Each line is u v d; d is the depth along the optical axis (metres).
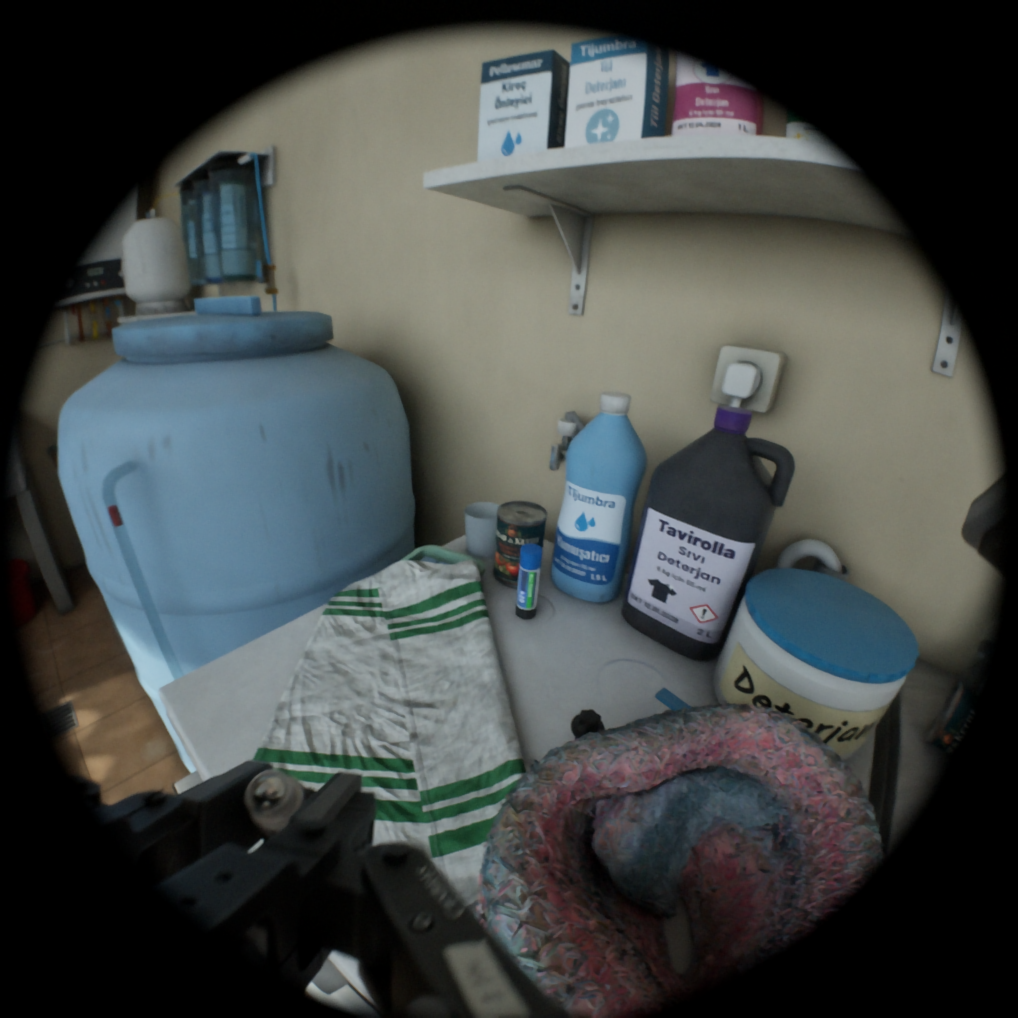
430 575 0.563
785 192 0.347
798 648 0.336
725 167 0.316
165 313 1.362
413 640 0.490
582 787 0.255
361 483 0.641
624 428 0.489
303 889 0.065
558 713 0.417
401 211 0.770
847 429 0.467
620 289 0.580
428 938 0.053
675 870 0.258
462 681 0.441
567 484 0.539
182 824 0.082
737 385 0.465
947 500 0.419
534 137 0.456
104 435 0.472
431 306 0.803
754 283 0.477
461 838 0.307
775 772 0.265
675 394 0.583
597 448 0.492
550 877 0.203
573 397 0.682
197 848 0.085
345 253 0.905
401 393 0.939
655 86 0.379
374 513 0.686
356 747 0.369
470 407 0.826
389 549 0.738
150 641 0.602
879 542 0.480
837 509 0.501
